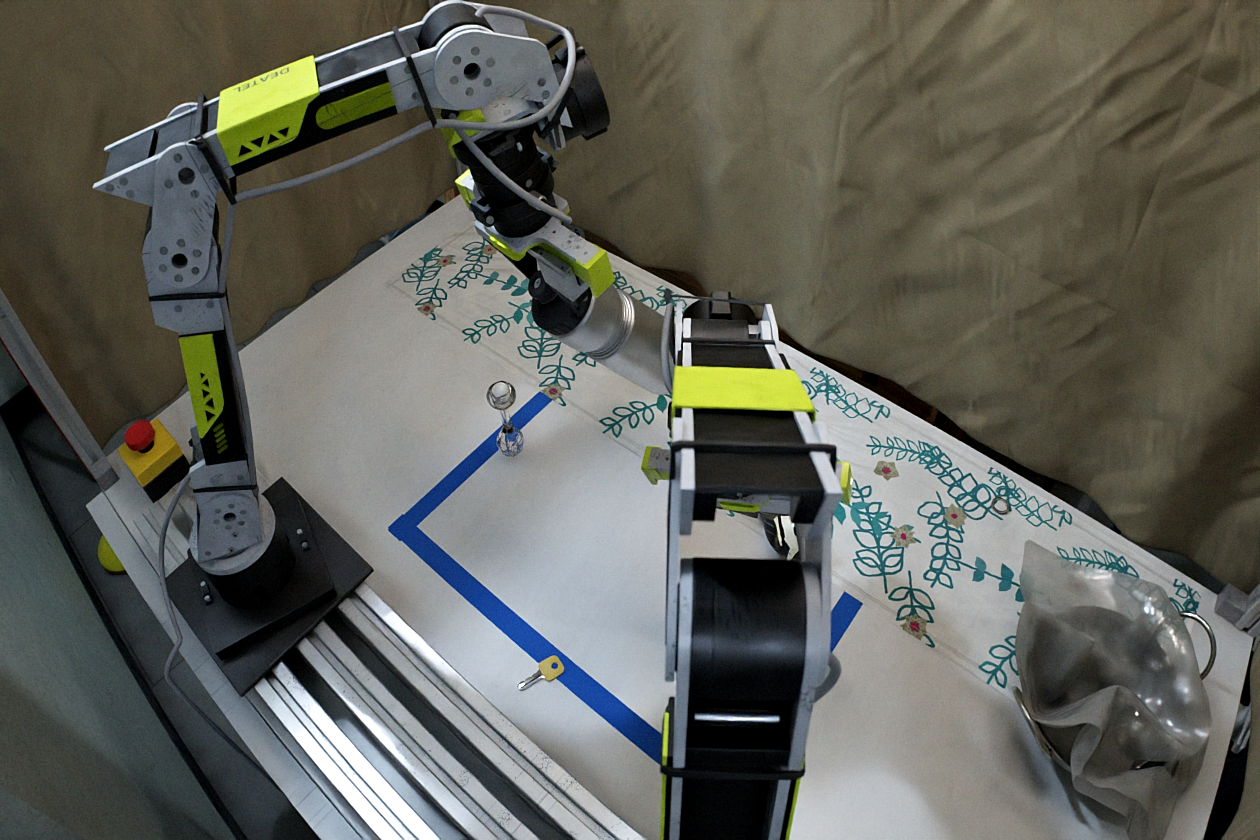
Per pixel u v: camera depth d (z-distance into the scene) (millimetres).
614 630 808
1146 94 585
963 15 674
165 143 479
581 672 779
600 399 1013
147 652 1707
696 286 1242
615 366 795
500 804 656
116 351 949
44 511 1839
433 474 947
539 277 717
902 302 930
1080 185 676
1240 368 639
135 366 981
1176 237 642
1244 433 679
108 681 1282
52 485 2050
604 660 786
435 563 866
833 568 841
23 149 740
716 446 322
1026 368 836
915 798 677
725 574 321
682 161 1041
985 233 791
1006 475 909
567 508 908
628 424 984
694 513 307
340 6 998
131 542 897
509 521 899
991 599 804
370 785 668
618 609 823
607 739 733
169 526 857
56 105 755
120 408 1005
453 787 673
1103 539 841
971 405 926
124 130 841
